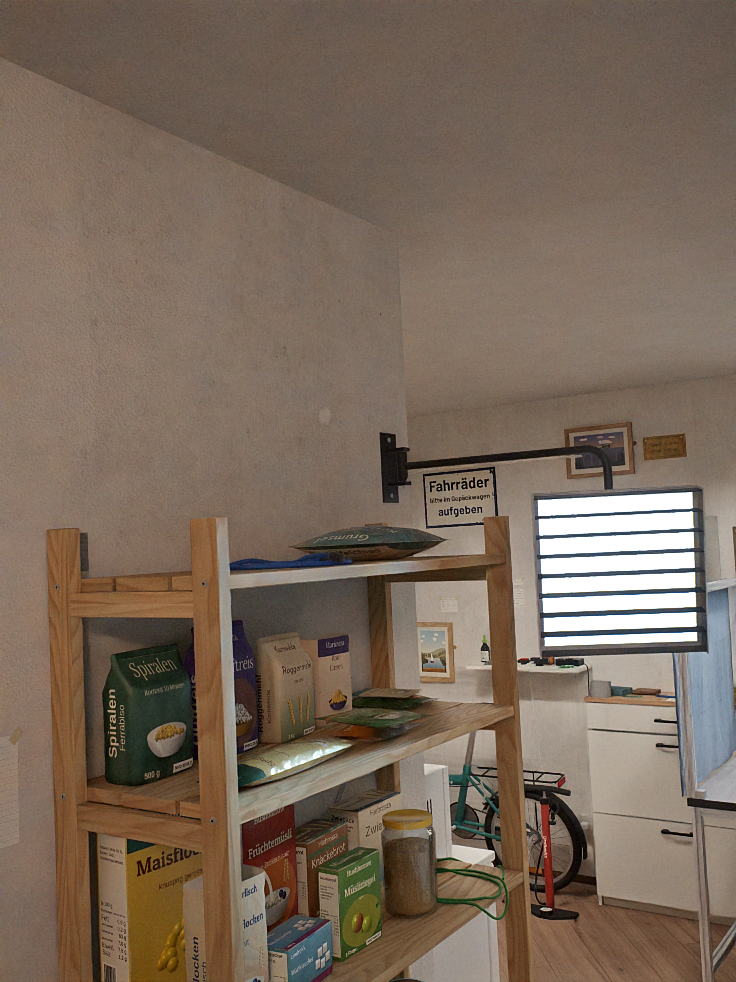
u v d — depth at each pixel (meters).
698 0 1.266
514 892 1.769
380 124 1.594
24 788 1.273
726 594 3.995
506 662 1.788
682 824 4.225
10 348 1.305
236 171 1.724
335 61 1.380
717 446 4.424
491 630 1.807
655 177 1.893
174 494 1.539
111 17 1.240
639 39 1.359
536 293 2.754
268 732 1.531
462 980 2.464
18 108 1.344
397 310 2.149
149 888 1.300
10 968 1.237
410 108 1.541
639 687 4.600
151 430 1.508
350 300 1.996
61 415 1.367
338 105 1.518
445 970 2.400
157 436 1.517
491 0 1.242
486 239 2.235
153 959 1.296
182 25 1.267
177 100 1.476
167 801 1.217
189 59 1.355
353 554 1.613
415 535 1.679
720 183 1.943
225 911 1.129
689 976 3.690
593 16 1.293
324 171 1.783
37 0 1.194
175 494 1.541
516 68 1.426
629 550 1.750
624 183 1.918
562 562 1.767
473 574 1.833
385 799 1.770
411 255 2.332
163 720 1.333
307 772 1.326
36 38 1.281
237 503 1.662
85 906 1.284
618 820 4.385
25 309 1.329
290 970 1.292
